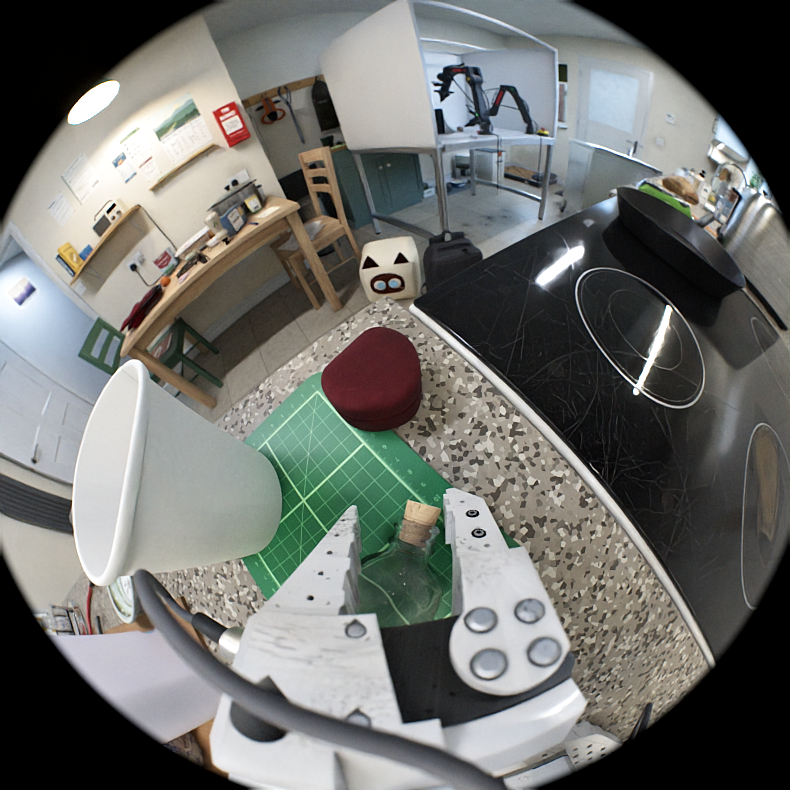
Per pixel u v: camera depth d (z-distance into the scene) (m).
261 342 1.558
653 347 0.122
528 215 1.790
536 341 0.147
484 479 0.116
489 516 0.077
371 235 1.963
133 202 0.638
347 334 0.180
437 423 0.135
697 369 0.101
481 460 0.121
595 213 0.224
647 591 0.055
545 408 0.126
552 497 0.103
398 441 0.132
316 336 1.457
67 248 0.397
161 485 0.051
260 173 1.089
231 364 1.532
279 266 1.723
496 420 0.129
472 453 0.124
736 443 0.061
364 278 1.291
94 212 0.455
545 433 0.126
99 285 0.764
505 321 0.159
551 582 0.081
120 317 1.022
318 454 0.137
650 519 0.077
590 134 1.265
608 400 0.117
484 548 0.060
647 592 0.055
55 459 0.535
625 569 0.069
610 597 0.064
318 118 1.204
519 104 0.753
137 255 0.882
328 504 0.122
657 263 0.161
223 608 0.096
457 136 0.941
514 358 0.144
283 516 0.122
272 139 1.203
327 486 0.127
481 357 0.150
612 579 0.070
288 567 0.107
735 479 0.051
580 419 0.117
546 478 0.108
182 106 0.398
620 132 0.924
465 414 0.135
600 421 0.113
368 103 0.764
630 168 0.828
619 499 0.090
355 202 1.804
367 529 0.113
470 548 0.061
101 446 0.067
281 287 1.846
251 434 0.153
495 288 0.175
